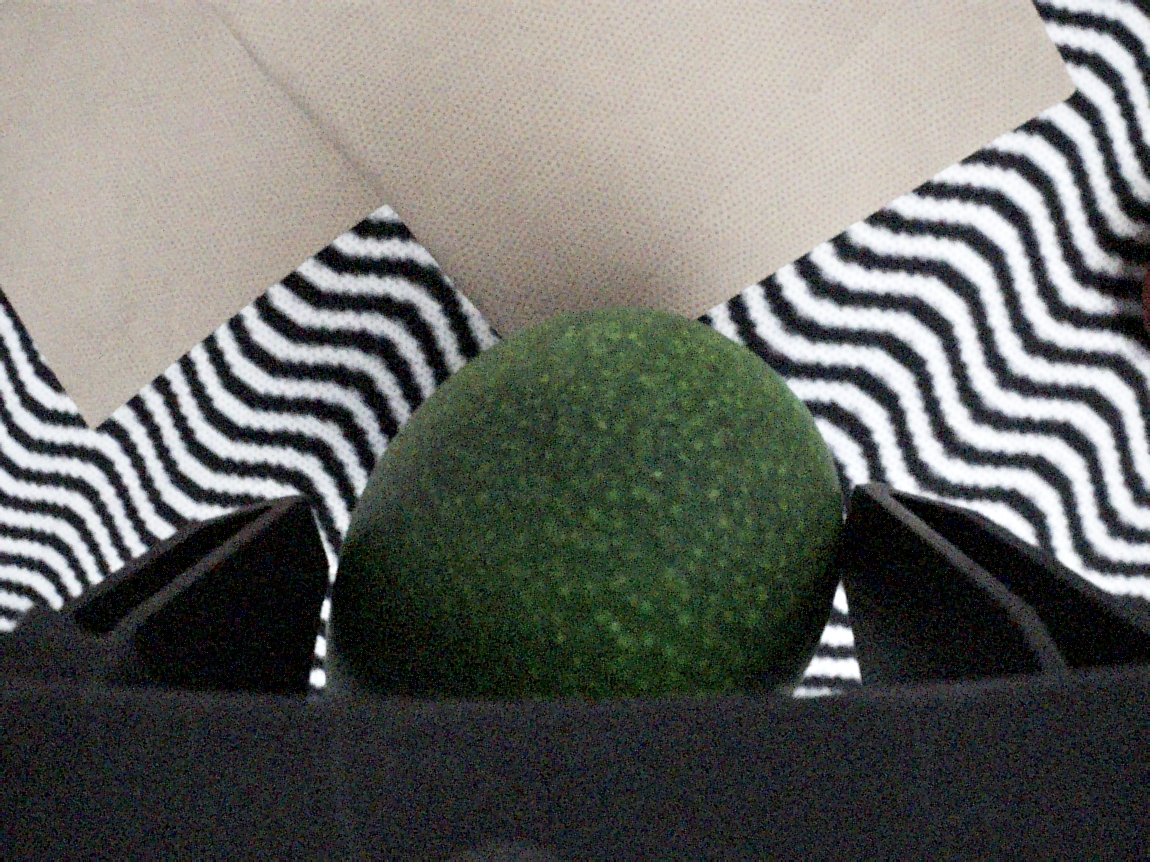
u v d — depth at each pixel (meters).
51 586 0.237
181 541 0.082
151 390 0.221
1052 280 0.195
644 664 0.073
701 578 0.074
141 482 0.227
